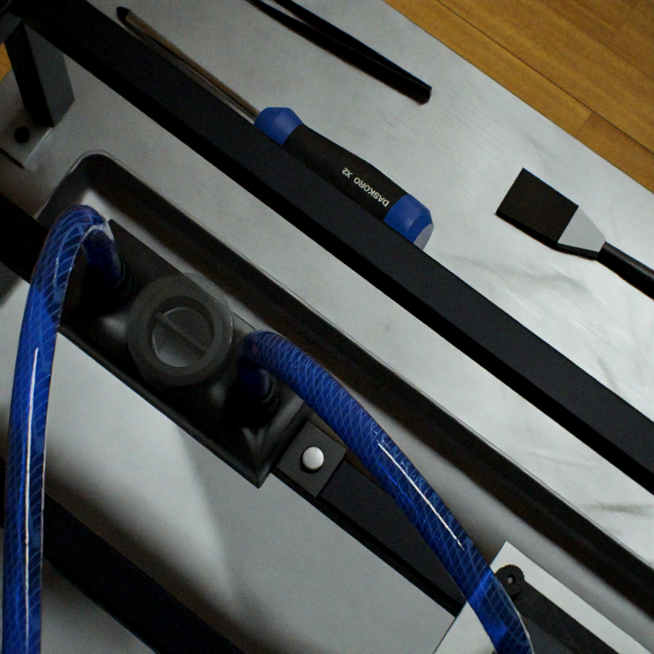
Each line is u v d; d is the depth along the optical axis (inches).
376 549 30.64
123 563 30.22
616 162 76.59
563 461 36.10
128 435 36.06
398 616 35.07
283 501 35.70
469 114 38.28
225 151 32.41
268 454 29.61
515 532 35.57
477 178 37.86
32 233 31.91
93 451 35.96
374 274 31.95
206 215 37.56
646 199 37.76
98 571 30.17
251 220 37.53
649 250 37.43
